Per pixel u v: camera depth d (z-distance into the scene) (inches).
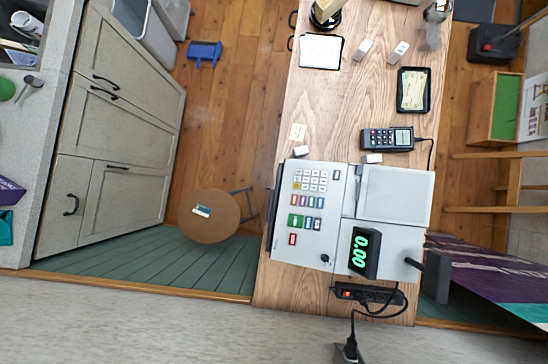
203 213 34.13
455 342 21.41
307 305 23.38
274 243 18.87
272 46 62.30
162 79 47.15
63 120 27.77
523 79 54.63
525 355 20.64
